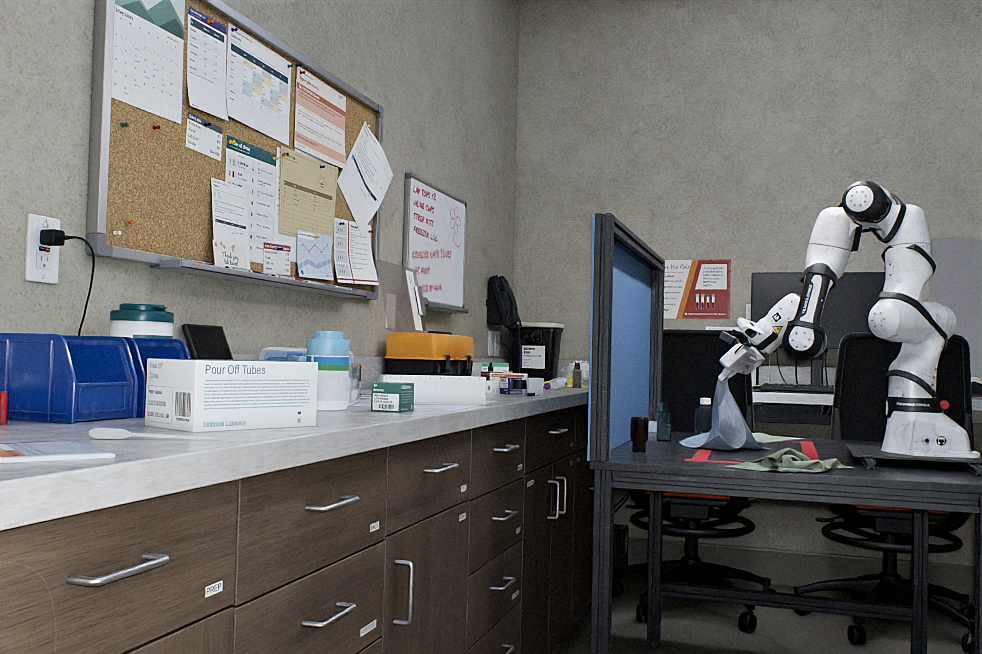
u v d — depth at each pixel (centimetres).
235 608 107.4
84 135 164.0
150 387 125.1
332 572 130.7
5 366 129.6
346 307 265.5
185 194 190.2
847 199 230.6
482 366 335.9
